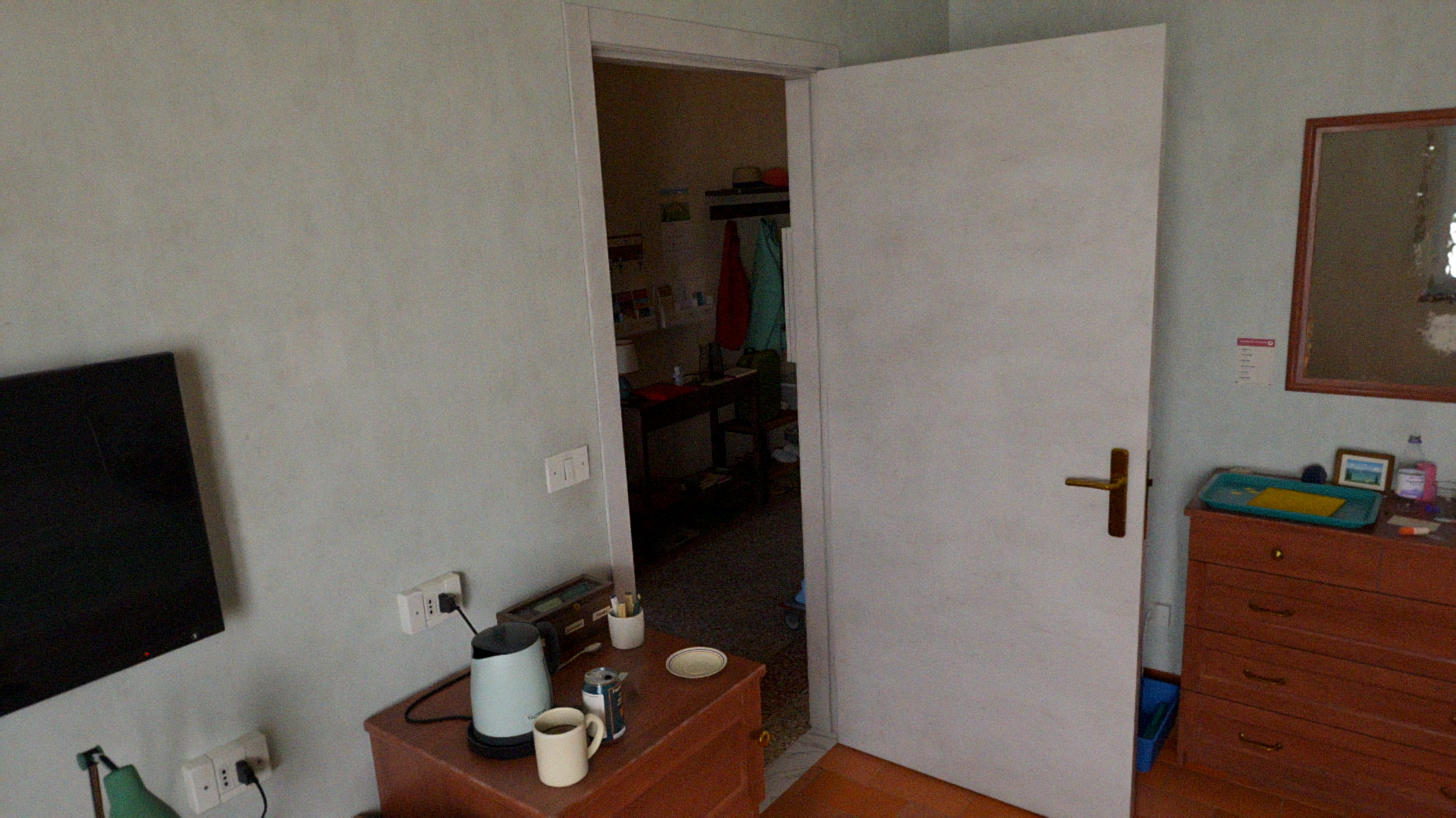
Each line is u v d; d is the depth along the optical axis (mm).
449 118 1746
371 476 1688
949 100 2455
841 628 3032
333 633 1658
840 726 3120
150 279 1374
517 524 1968
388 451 1711
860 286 2728
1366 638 2536
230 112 1440
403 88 1666
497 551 1932
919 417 2702
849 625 3010
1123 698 2512
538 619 1857
